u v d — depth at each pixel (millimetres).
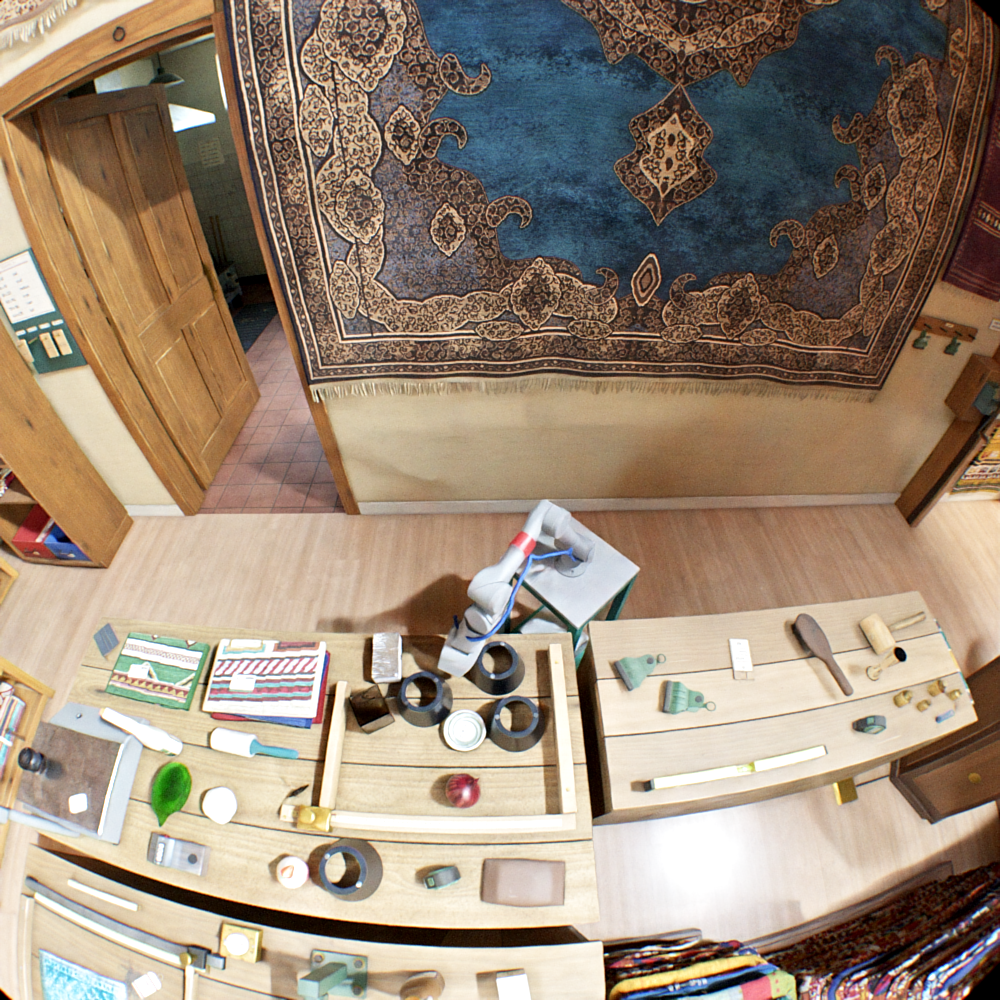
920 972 394
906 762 1347
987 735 967
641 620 1154
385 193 1321
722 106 1074
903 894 1024
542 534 1486
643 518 2503
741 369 1804
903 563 2204
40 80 812
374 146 1205
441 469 2313
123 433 2074
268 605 2145
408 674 1105
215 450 2787
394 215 1377
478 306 1637
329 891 739
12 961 729
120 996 489
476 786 875
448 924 718
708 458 2262
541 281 1538
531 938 776
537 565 1403
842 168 1155
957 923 496
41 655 1856
